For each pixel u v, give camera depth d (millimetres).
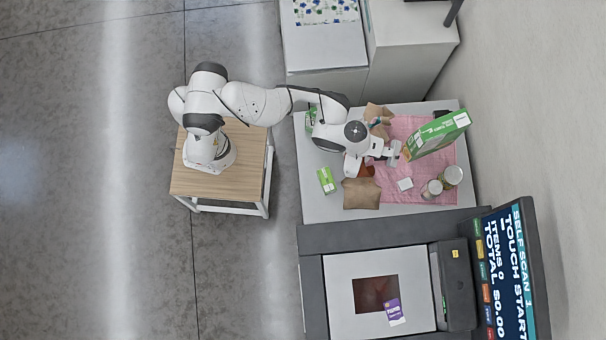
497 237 1354
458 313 1545
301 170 1949
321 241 1733
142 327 2466
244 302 2498
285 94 1468
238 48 2811
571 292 1252
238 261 2545
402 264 1714
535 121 1404
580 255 1201
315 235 1738
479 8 1717
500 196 1721
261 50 2808
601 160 1078
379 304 1684
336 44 2119
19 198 2617
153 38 2830
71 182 2638
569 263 1260
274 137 2692
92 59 2803
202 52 2807
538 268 1154
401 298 1688
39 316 2472
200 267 2538
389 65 2107
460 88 2030
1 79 2782
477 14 1744
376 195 1877
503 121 1637
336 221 1904
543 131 1360
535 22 1323
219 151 1906
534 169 1440
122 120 2717
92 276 2524
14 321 2463
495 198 1769
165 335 2458
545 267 1405
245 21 2851
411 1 1936
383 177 1941
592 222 1136
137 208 2606
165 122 2713
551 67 1270
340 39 2124
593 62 1065
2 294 2495
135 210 2604
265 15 2859
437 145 1838
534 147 1427
